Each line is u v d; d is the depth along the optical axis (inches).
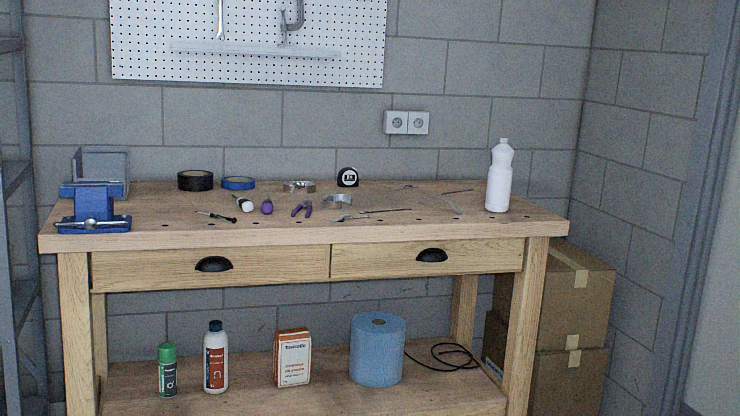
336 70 92.40
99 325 88.85
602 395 102.53
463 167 102.78
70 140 85.98
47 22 81.82
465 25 97.04
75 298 69.59
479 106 100.93
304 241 73.25
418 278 105.51
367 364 89.64
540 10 99.75
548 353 94.57
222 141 91.45
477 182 101.67
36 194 86.48
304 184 90.61
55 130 85.17
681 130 85.89
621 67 96.82
